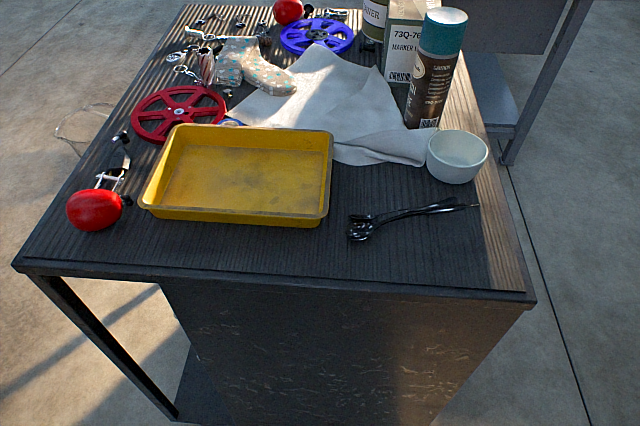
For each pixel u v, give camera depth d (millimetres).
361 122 778
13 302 1636
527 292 547
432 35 620
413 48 791
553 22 1659
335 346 706
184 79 879
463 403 1387
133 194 660
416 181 678
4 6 3417
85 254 584
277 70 874
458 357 698
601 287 1676
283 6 995
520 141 2031
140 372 947
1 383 1432
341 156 706
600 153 2210
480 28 1701
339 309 603
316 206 639
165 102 821
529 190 2032
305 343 707
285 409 1023
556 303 1629
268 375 845
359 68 905
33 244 596
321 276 560
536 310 1610
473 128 769
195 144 733
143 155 721
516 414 1364
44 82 2670
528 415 1362
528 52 1761
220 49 939
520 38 1719
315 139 708
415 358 716
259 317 645
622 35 3072
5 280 1702
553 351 1503
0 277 1712
